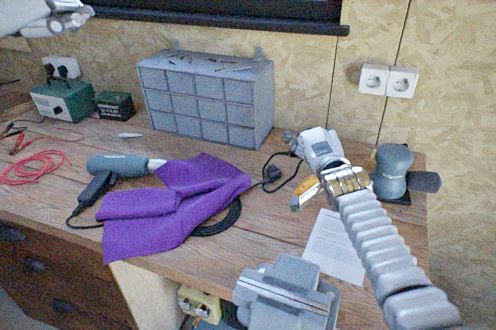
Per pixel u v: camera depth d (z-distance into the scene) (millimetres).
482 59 809
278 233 753
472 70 828
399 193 804
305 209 812
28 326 1533
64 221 808
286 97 1064
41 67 1443
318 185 611
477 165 956
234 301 509
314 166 636
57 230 801
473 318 1299
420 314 350
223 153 1022
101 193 887
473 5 761
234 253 712
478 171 965
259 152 1025
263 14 984
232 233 757
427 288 374
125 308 1038
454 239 1127
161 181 920
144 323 1151
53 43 1333
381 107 966
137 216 793
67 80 1246
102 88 1370
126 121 1205
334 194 518
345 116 1024
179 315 1399
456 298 1275
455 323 340
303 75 1000
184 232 738
